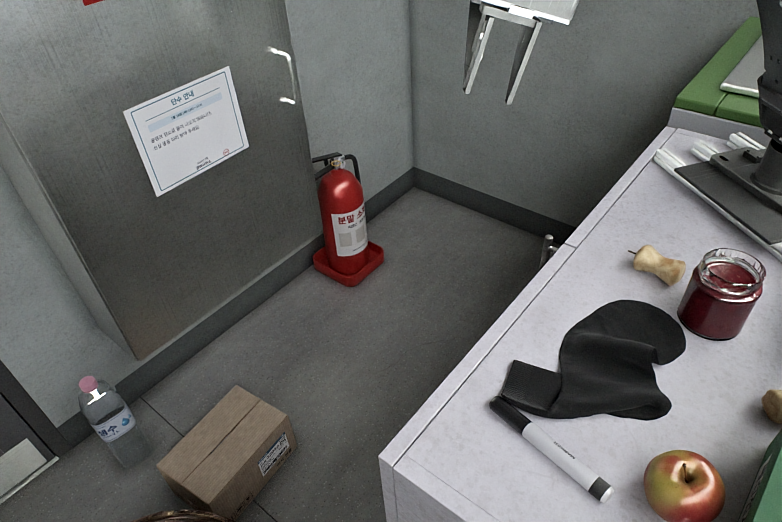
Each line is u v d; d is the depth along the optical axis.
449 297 1.884
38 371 1.360
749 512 0.412
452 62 1.921
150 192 1.191
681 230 0.763
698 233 0.756
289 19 1.536
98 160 1.075
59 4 0.921
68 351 1.403
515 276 1.943
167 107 1.144
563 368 0.592
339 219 1.812
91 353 1.458
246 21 1.211
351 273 1.976
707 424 0.542
